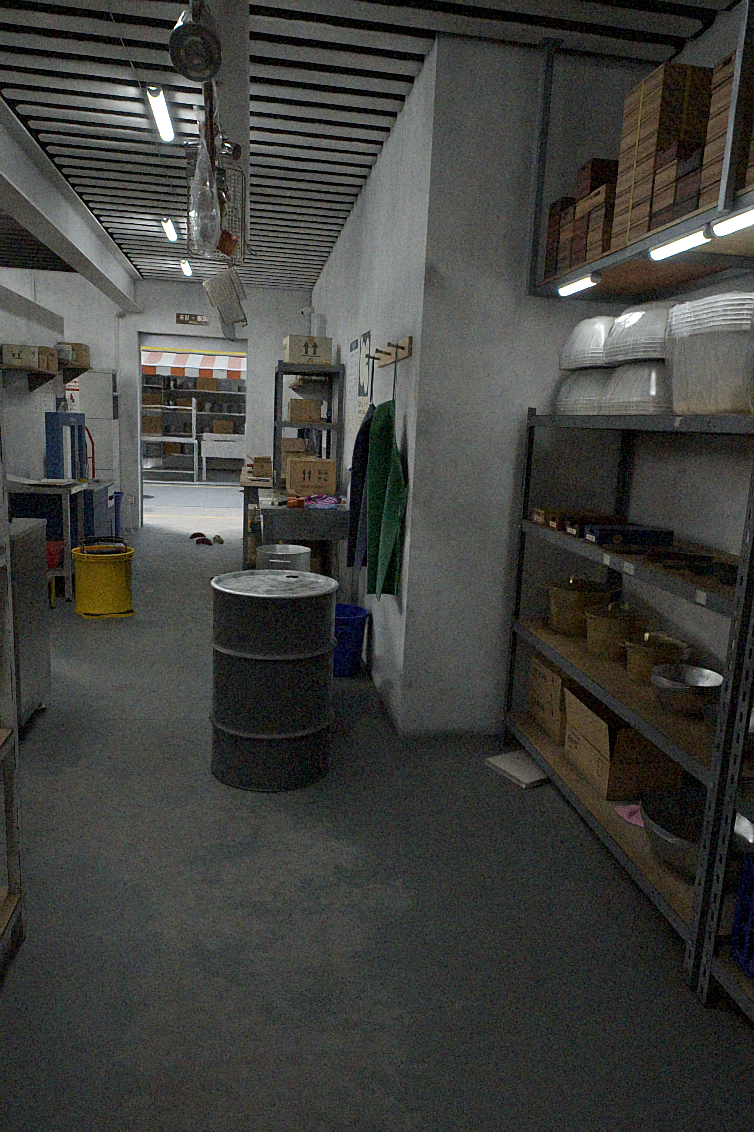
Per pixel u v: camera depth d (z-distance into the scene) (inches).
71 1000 70.10
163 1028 67.44
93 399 320.15
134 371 336.69
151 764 117.74
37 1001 69.79
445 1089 62.66
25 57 125.74
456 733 134.45
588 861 97.03
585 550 100.66
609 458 129.34
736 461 98.97
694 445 108.37
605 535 99.53
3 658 71.69
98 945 77.46
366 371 176.40
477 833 102.41
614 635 105.35
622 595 128.51
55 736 126.04
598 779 103.63
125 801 106.23
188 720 135.30
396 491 130.01
